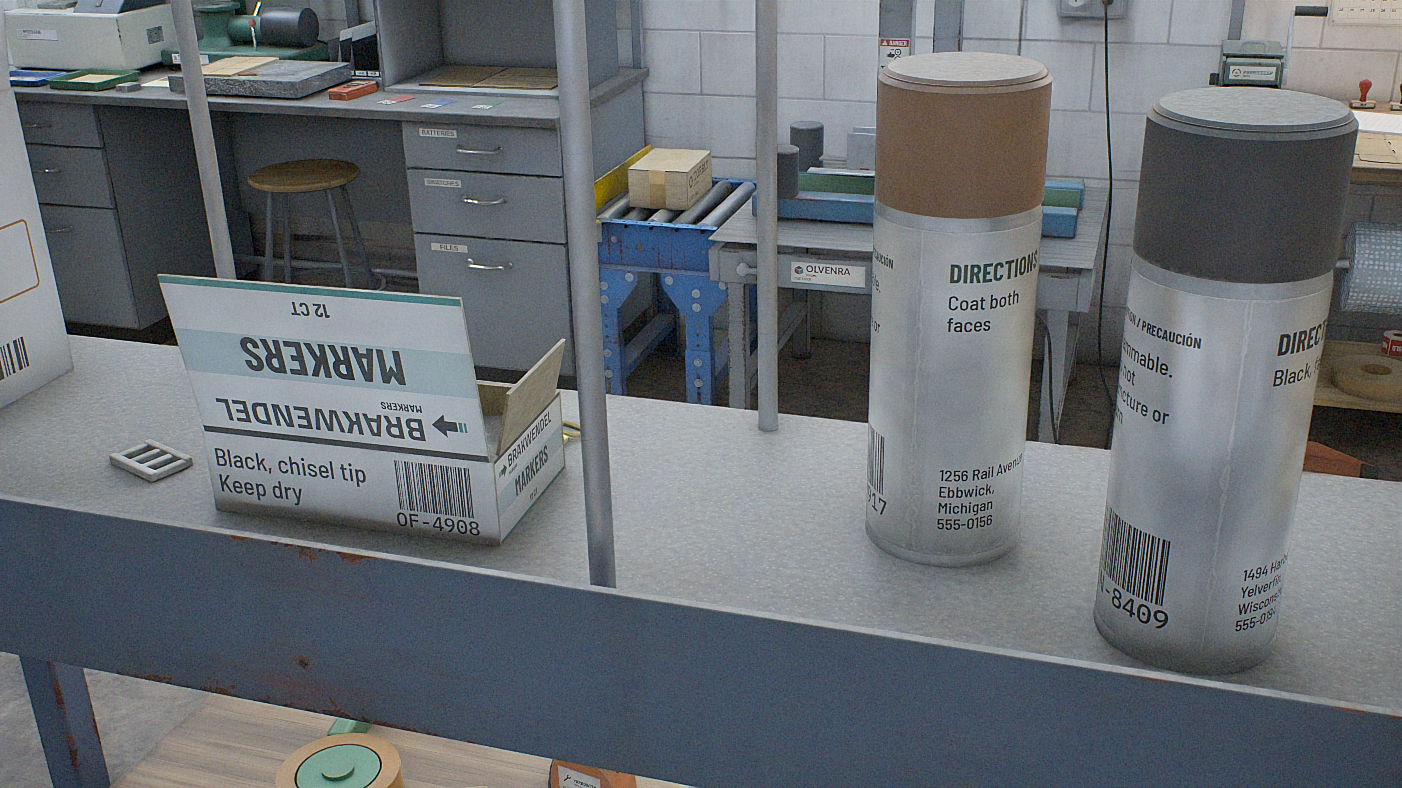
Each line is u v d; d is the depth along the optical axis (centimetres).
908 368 55.1
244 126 505.7
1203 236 44.7
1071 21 411.0
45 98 440.2
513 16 447.5
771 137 64.3
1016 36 417.4
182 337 59.6
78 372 79.6
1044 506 62.4
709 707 47.7
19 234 75.1
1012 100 50.4
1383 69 390.5
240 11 478.3
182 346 59.9
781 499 63.6
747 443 69.0
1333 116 43.9
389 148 490.7
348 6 475.8
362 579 50.4
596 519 48.5
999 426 55.7
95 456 69.4
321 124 495.4
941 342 54.0
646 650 47.6
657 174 401.1
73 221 462.4
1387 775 40.9
